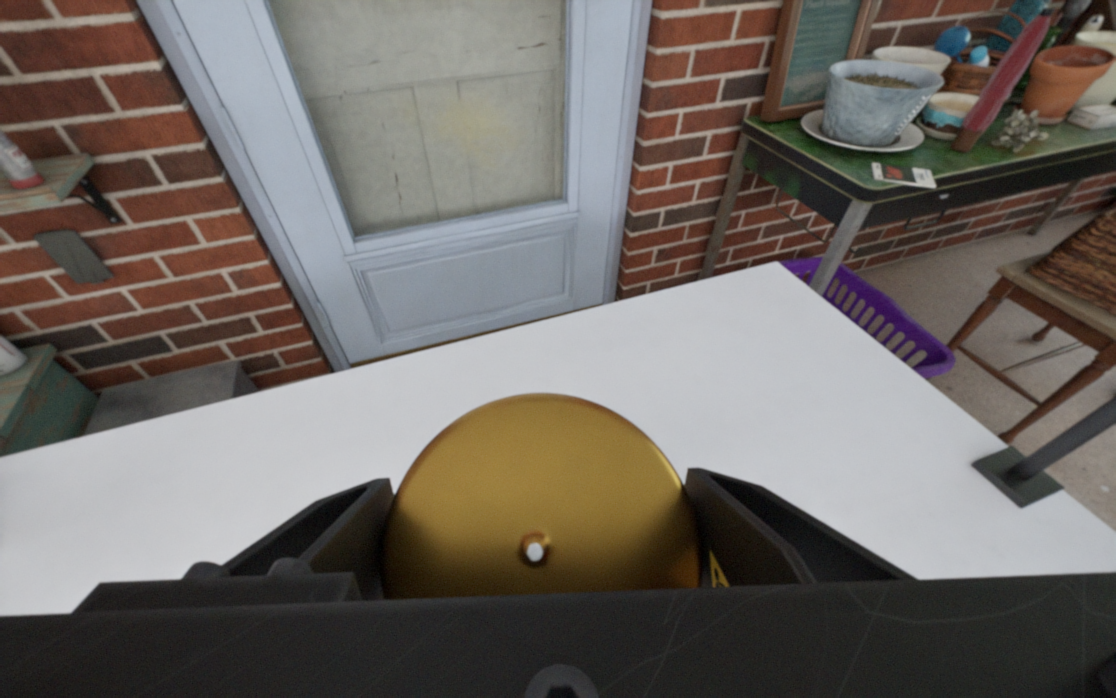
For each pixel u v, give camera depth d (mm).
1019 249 2082
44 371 1045
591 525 89
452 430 99
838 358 656
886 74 1121
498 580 86
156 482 540
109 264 1019
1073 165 1158
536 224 1324
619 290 1629
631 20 1048
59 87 796
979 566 458
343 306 1317
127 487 536
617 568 87
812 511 500
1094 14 1372
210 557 479
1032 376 1564
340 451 565
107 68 801
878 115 1022
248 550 79
